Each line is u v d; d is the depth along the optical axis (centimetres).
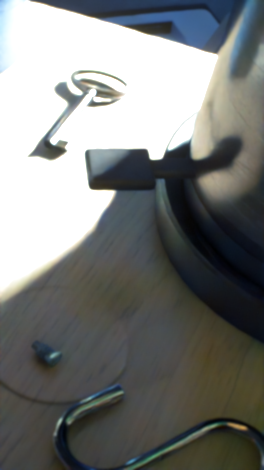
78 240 38.4
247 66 31.3
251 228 33.5
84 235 38.7
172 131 45.1
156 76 48.8
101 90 46.0
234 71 32.3
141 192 41.2
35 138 43.5
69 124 43.8
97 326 34.9
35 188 40.7
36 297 35.7
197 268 35.5
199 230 36.9
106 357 33.8
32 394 32.1
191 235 36.6
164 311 35.9
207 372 33.7
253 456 30.9
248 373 33.8
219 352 34.5
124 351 34.1
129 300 36.1
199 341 34.8
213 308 35.8
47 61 48.9
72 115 44.2
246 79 31.5
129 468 29.5
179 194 38.8
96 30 52.0
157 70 49.3
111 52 50.3
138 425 31.5
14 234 38.3
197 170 36.3
